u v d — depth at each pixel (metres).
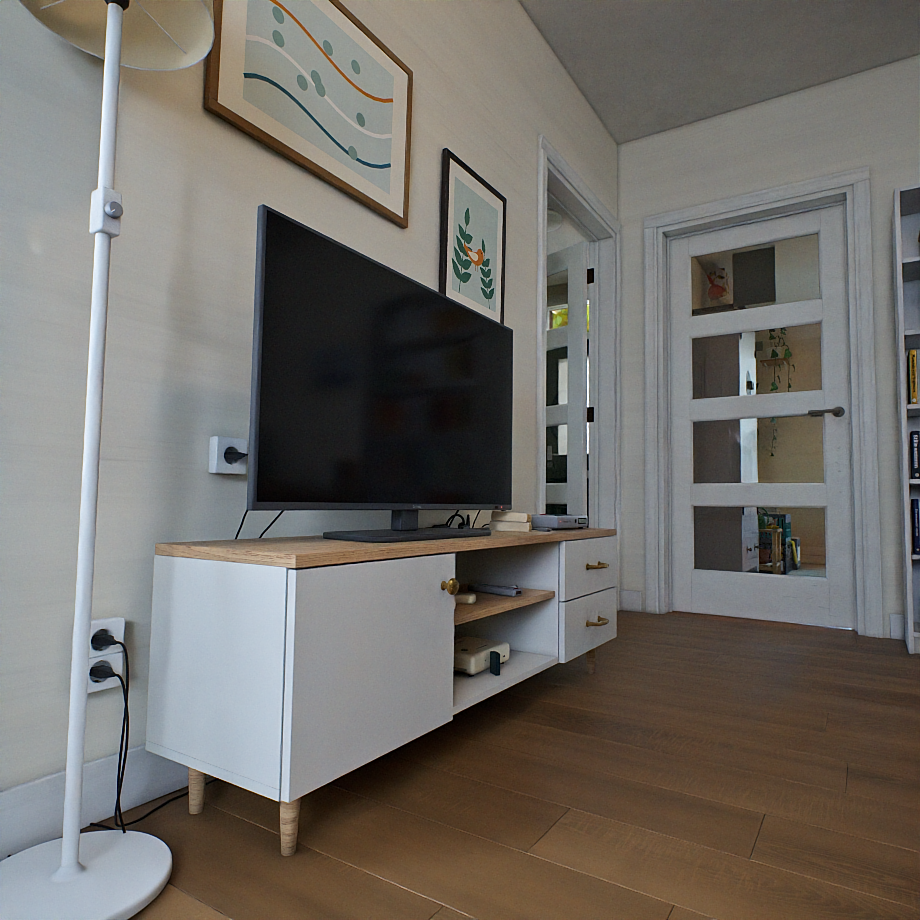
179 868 1.000
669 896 0.947
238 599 1.053
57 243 1.114
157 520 1.259
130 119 1.231
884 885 0.982
